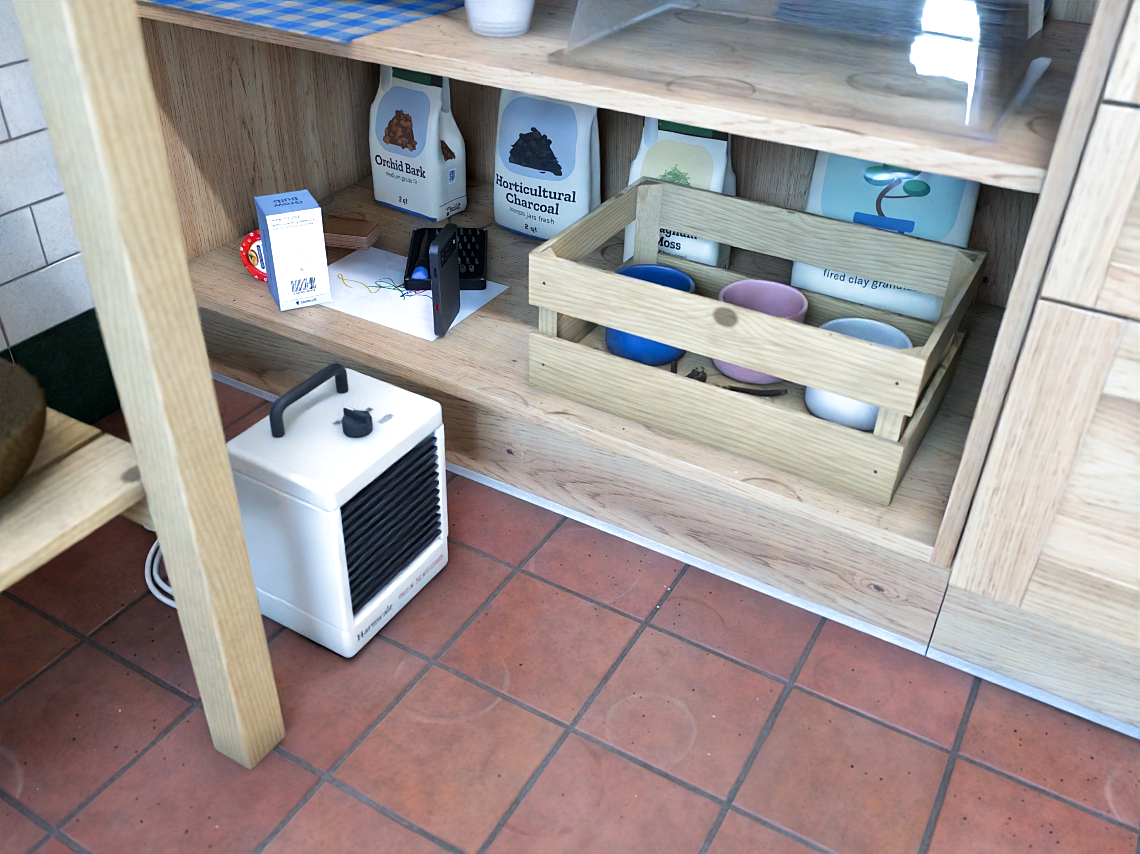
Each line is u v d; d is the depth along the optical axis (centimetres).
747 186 139.7
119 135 58.8
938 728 95.4
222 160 135.8
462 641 103.2
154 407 68.4
